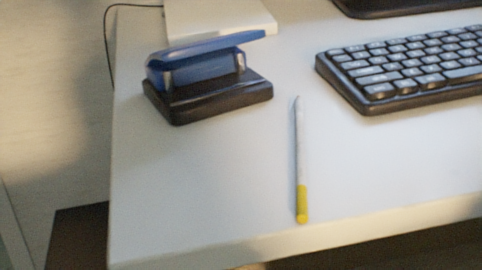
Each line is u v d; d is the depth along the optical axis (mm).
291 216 373
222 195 402
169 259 350
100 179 1067
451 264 1318
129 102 562
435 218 383
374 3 767
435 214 381
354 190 394
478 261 1321
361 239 378
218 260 360
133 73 634
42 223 1088
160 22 809
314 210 377
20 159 1011
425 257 1347
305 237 366
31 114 973
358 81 513
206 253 355
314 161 433
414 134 458
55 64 939
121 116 534
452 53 553
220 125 501
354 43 664
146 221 381
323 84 564
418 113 491
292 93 550
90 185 1069
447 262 1325
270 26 713
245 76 558
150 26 795
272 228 363
